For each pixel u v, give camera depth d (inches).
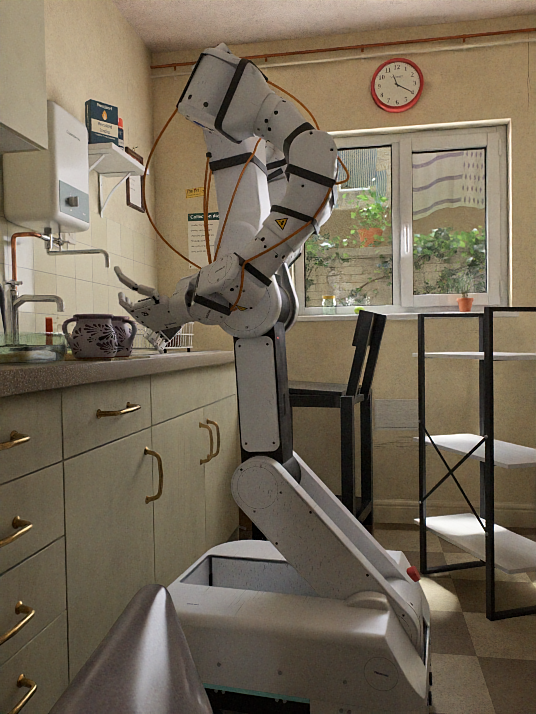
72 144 79.03
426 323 121.89
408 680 45.34
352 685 46.12
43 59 62.25
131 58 118.82
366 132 124.68
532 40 115.83
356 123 123.04
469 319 120.44
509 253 120.68
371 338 113.00
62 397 45.84
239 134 47.87
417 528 119.80
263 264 46.37
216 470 89.99
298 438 127.08
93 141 91.63
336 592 52.76
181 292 49.68
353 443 100.95
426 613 60.00
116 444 55.30
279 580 62.34
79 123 81.19
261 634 48.07
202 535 82.35
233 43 126.26
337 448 125.74
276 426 55.44
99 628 51.50
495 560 80.60
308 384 113.34
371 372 113.50
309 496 54.61
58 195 75.45
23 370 38.01
